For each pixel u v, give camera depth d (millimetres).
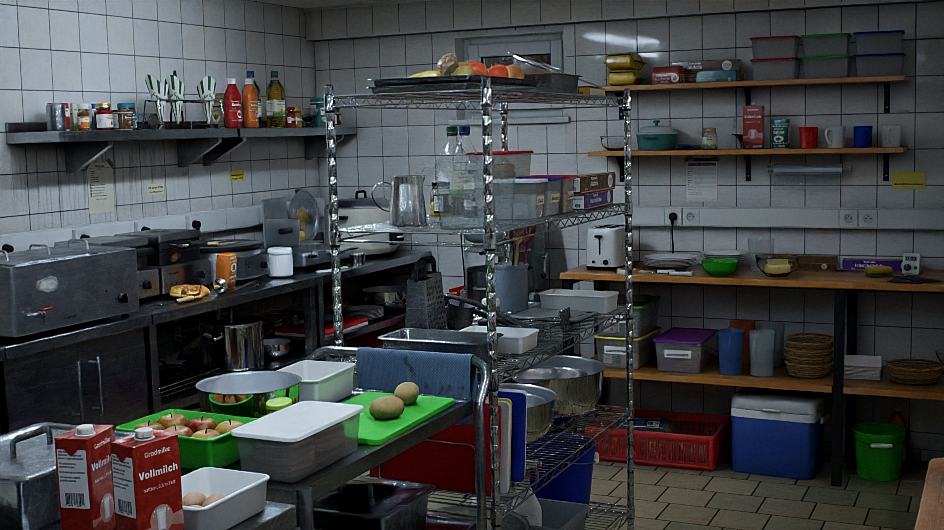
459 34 5727
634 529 4251
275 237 5173
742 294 5253
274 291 4656
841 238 5031
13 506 1851
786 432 4791
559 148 5564
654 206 5370
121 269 3850
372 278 6112
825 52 4969
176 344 4917
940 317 4885
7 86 4224
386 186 6011
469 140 5770
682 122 5284
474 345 2985
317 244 5189
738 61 5038
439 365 2872
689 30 5220
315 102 5818
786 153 4860
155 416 2434
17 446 2046
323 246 5418
